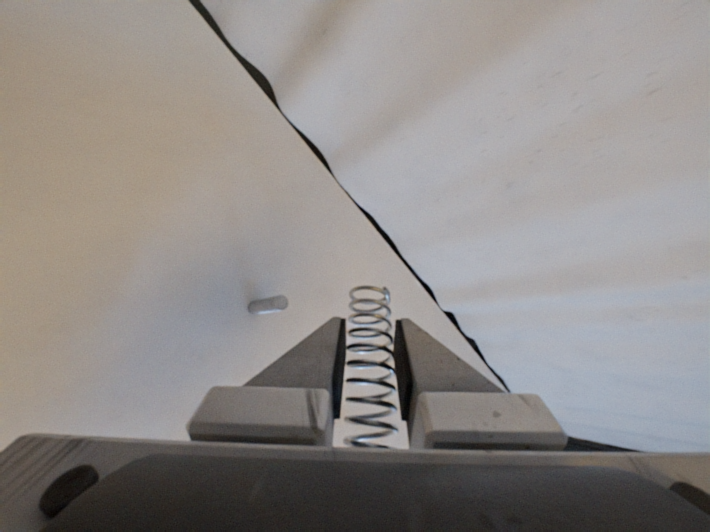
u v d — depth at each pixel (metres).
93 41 0.279
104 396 0.236
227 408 0.056
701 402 0.572
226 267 0.333
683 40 0.231
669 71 0.249
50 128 0.244
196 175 0.328
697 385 0.540
